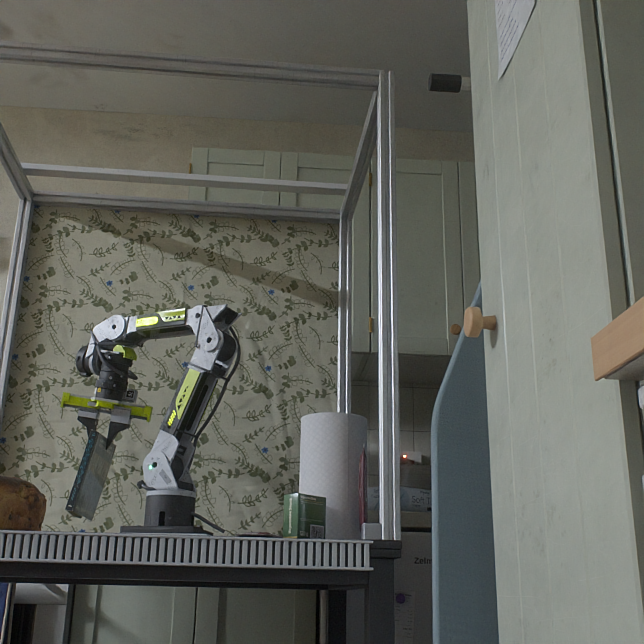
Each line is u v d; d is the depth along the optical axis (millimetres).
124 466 1889
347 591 1972
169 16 2596
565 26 882
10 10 2585
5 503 1305
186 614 1985
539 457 908
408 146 3151
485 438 1270
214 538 1229
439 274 2619
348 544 1247
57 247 2047
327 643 1761
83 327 1986
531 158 980
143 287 2035
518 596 960
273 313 2046
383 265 1437
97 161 3038
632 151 792
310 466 1438
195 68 1531
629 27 841
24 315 1982
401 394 2819
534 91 979
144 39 2705
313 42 2702
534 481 921
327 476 1417
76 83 2944
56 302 2000
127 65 1526
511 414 1017
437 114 3083
